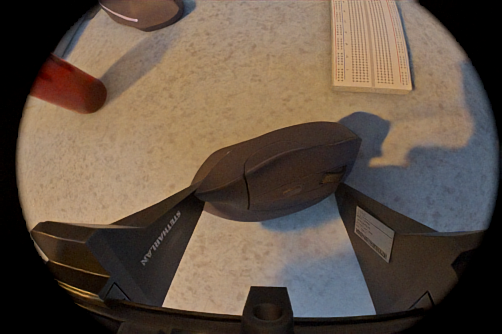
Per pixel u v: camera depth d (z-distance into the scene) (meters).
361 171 0.140
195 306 0.144
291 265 0.138
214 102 0.165
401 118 0.141
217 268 0.146
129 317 0.051
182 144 0.164
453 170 0.130
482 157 0.127
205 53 0.174
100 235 0.054
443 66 0.141
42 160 0.189
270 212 0.109
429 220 0.128
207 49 0.174
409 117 0.140
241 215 0.121
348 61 0.143
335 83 0.142
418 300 0.055
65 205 0.175
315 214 0.141
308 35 0.161
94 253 0.051
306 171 0.090
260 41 0.167
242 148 0.092
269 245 0.143
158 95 0.175
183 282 0.148
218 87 0.167
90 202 0.171
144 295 0.072
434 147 0.134
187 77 0.173
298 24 0.164
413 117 0.140
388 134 0.141
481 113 0.131
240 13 0.175
